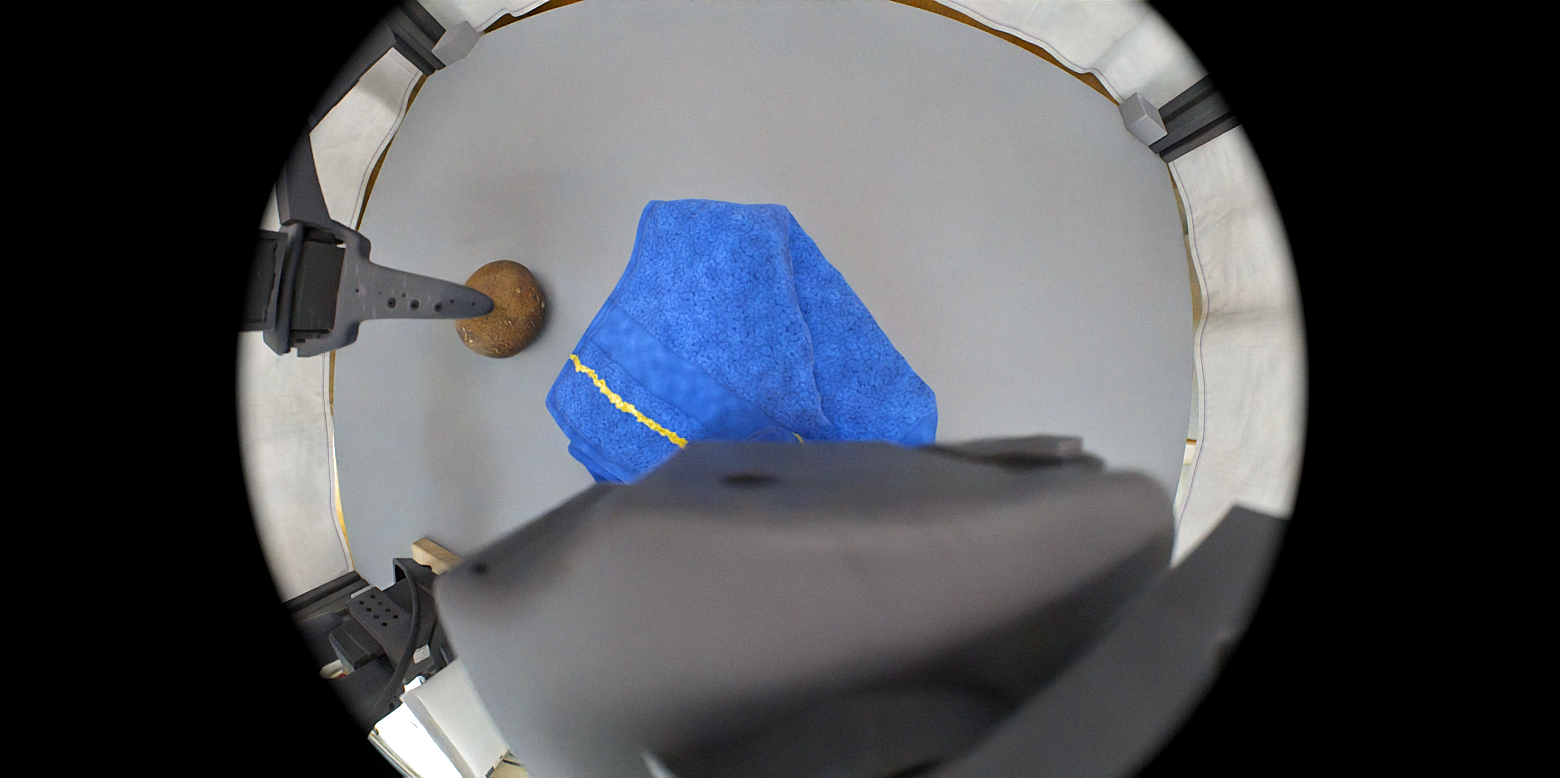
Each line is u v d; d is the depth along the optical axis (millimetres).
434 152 193
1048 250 191
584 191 193
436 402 196
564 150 193
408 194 194
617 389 179
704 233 161
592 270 194
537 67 192
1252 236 98
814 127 192
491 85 192
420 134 193
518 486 196
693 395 181
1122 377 192
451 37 155
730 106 192
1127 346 192
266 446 95
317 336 57
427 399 196
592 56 191
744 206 165
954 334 193
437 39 155
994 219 192
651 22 191
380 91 140
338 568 175
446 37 155
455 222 194
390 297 79
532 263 194
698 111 192
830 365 172
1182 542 174
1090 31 129
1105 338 192
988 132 190
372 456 197
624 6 190
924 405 165
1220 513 137
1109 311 191
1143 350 191
